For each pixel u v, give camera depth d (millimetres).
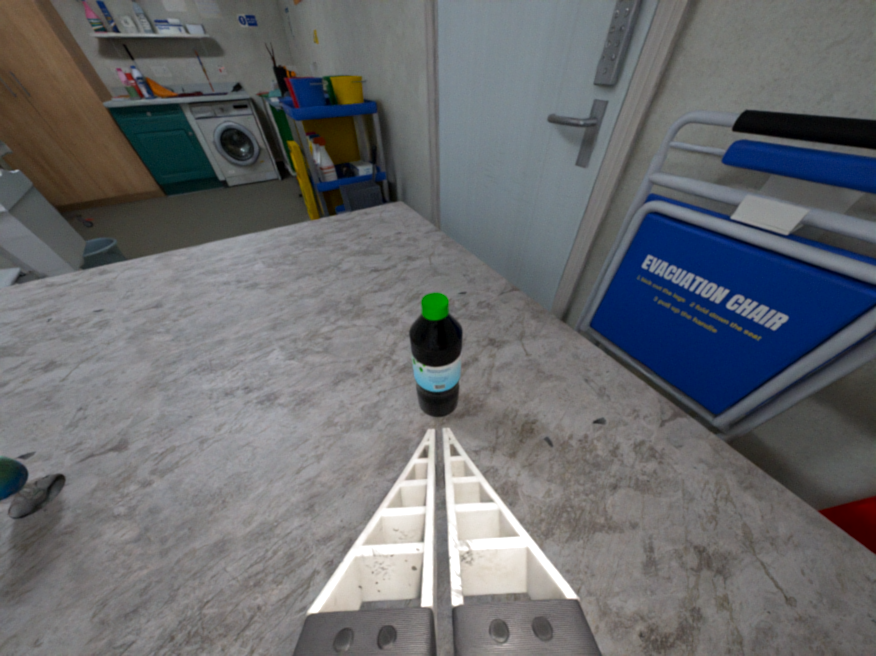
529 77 867
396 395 441
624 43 624
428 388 352
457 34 1056
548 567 80
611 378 456
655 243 595
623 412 412
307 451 380
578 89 757
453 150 1334
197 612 270
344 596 83
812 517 315
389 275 689
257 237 856
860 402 527
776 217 445
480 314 577
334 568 291
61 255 1305
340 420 412
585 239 879
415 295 628
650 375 746
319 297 630
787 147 422
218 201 3221
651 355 692
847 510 580
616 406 419
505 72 935
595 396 432
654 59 589
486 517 104
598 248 872
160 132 2995
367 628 69
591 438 385
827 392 559
